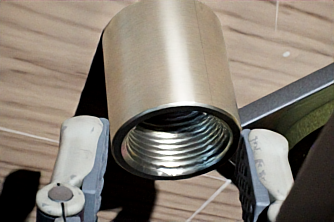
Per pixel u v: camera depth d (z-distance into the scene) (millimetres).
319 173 101
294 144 326
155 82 259
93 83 312
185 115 294
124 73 268
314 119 322
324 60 316
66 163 228
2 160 343
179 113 294
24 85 308
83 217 217
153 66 263
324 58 315
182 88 257
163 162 284
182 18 275
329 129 107
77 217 209
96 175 225
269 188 225
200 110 257
